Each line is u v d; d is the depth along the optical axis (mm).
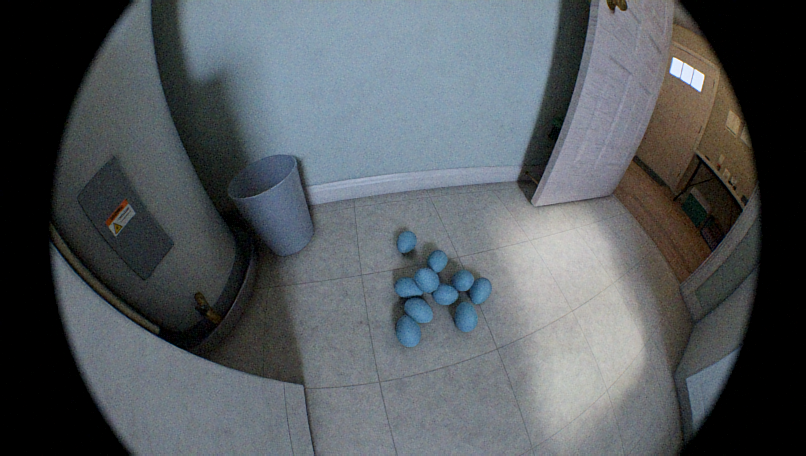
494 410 353
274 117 542
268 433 175
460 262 649
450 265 642
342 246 682
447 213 799
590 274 601
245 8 254
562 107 710
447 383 410
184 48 238
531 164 939
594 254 665
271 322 487
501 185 945
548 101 684
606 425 235
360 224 751
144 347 64
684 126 851
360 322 514
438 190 895
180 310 324
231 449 95
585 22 380
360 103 594
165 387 66
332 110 587
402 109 640
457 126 726
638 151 1803
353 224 750
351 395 384
